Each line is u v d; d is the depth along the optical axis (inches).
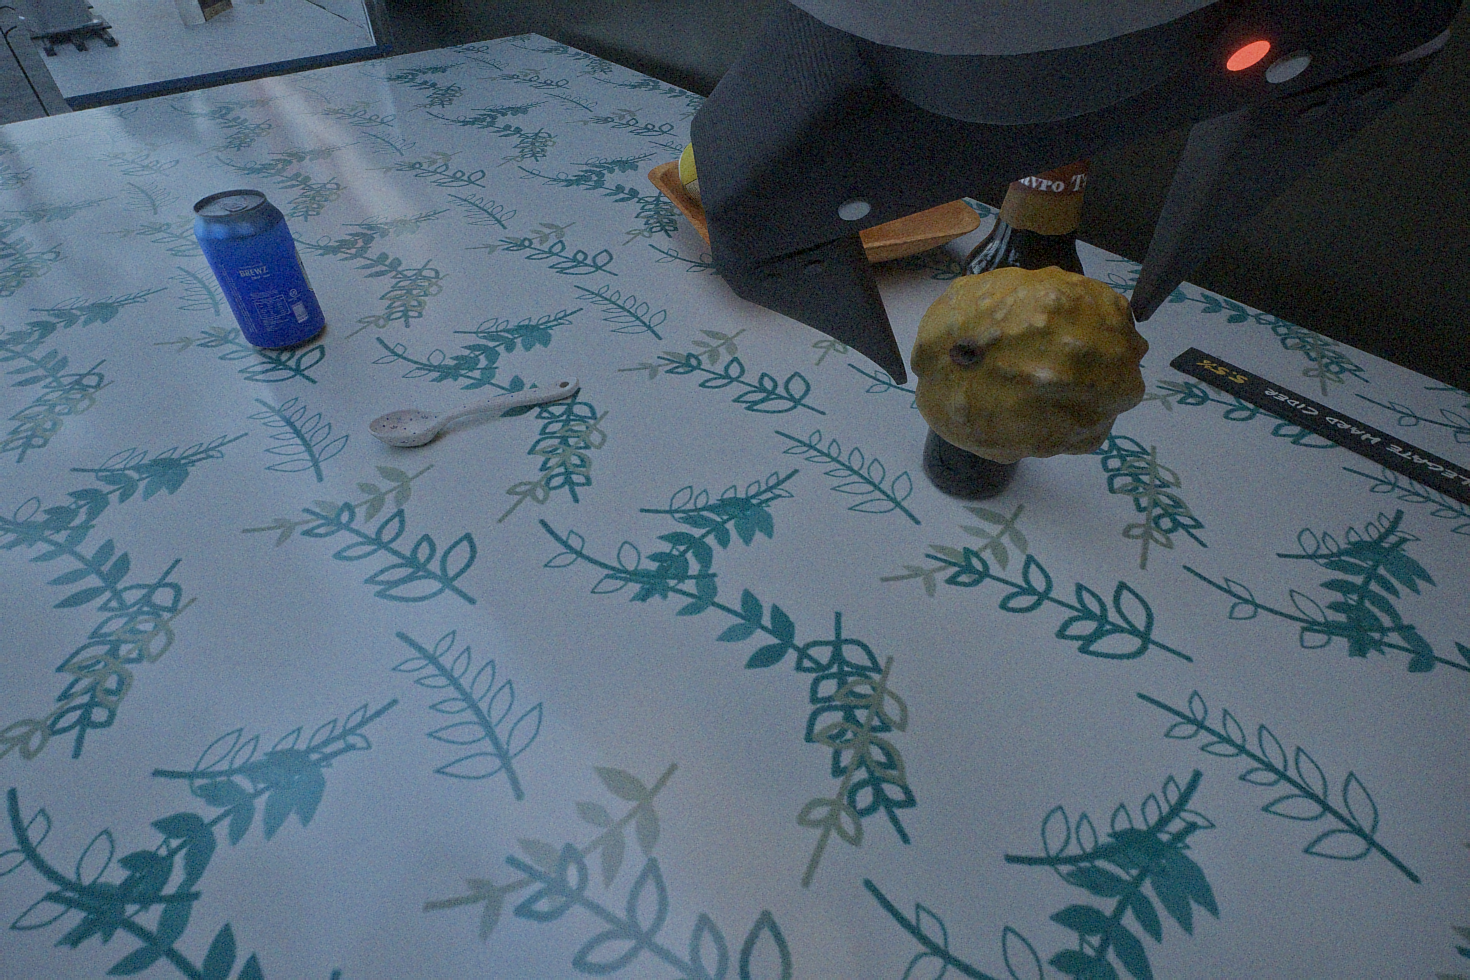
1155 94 4.44
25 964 12.26
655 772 14.83
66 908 12.90
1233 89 4.51
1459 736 15.44
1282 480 21.23
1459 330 25.96
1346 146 26.11
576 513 20.11
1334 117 5.20
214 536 19.41
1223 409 23.67
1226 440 22.53
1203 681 16.40
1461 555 19.16
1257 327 27.34
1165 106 4.56
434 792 14.50
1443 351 26.56
